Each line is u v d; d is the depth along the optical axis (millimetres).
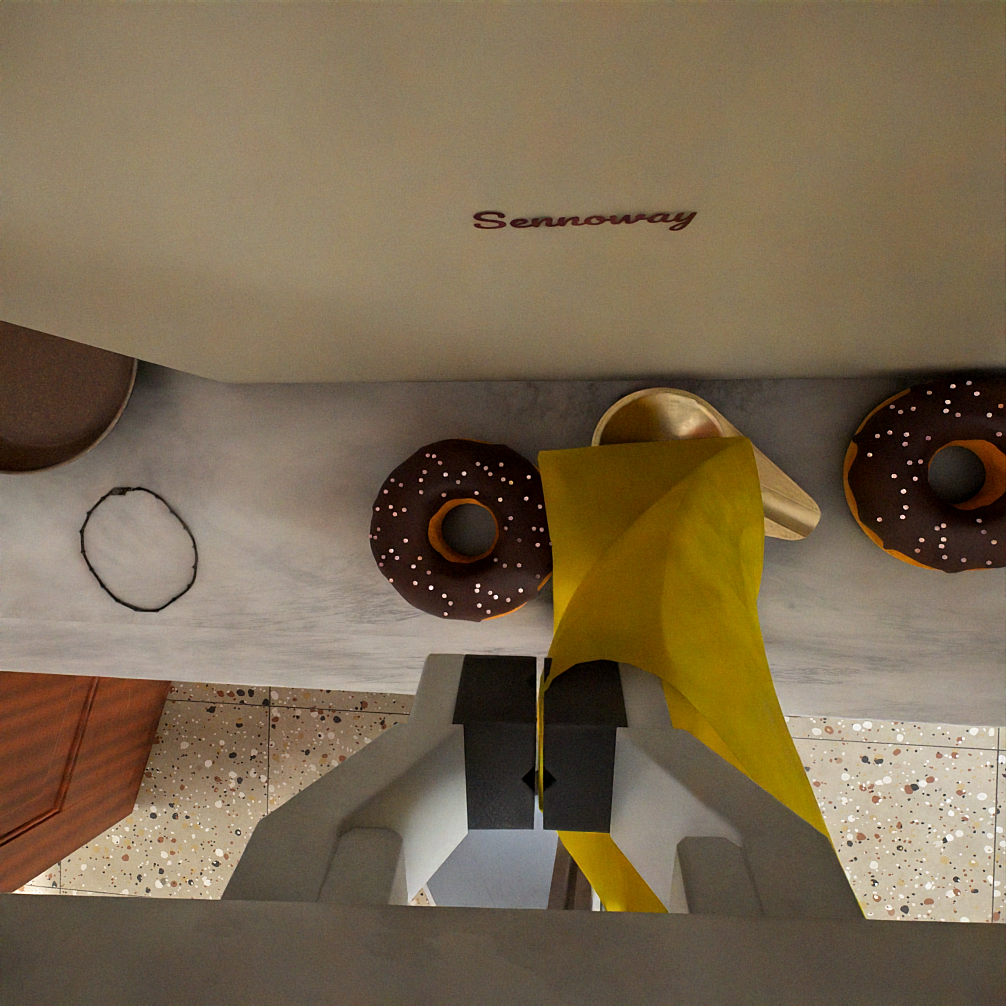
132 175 144
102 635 444
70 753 1128
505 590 369
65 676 1053
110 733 1202
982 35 96
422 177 143
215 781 1340
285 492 427
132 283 220
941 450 378
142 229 174
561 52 101
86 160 137
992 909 1159
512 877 1012
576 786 87
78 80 110
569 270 201
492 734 85
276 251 189
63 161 138
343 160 136
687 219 162
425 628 416
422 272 205
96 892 1374
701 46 100
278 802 1324
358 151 132
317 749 1313
